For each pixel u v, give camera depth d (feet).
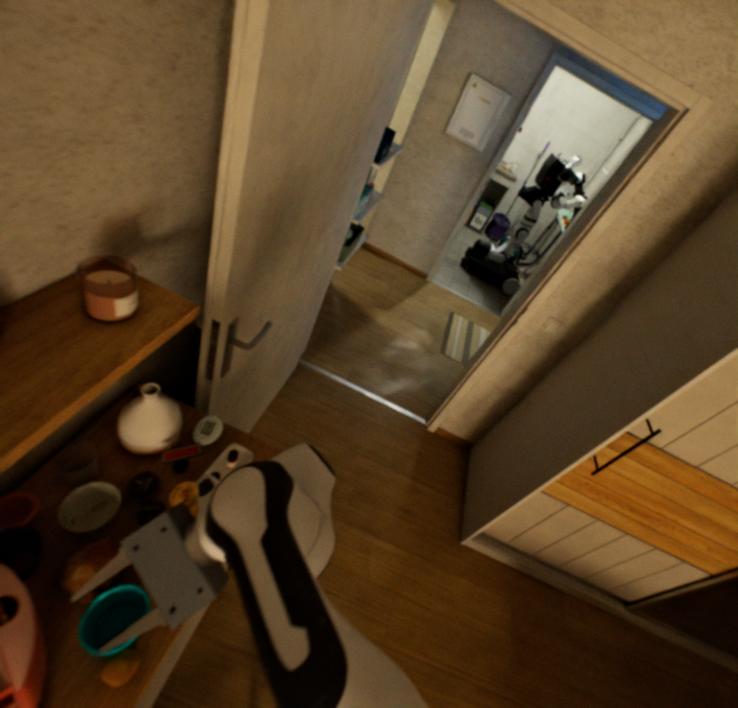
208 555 1.645
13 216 1.757
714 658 6.910
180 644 3.432
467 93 9.150
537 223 18.401
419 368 9.369
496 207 16.891
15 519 2.424
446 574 6.124
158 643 2.318
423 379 9.149
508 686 5.381
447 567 6.210
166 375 3.963
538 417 6.149
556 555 6.380
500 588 6.325
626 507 5.262
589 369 5.453
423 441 7.829
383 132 5.350
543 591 6.599
